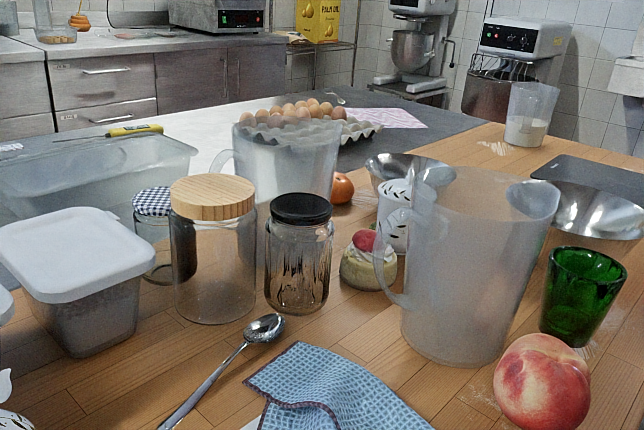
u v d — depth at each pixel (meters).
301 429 0.459
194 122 1.316
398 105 1.634
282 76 3.145
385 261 0.665
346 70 4.607
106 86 2.352
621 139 3.485
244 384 0.510
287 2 3.831
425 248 0.791
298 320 0.609
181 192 0.548
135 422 0.461
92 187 0.913
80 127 2.329
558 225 0.826
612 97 3.450
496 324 0.628
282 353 0.548
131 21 2.984
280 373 0.520
